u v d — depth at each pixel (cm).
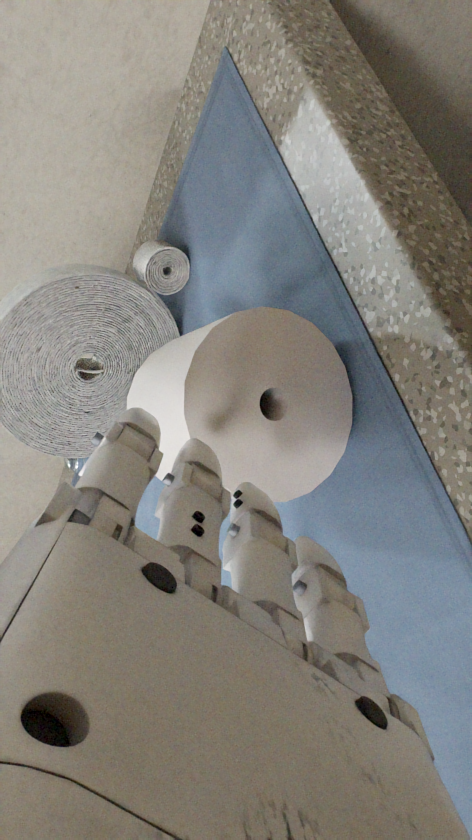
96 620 7.1
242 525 15.5
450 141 48.0
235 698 7.5
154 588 8.7
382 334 22.3
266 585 12.8
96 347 35.2
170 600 8.7
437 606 21.2
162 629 7.8
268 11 26.4
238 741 6.8
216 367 21.4
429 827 7.8
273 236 27.7
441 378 20.1
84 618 7.0
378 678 12.4
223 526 35.5
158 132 38.9
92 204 42.3
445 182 52.1
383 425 22.6
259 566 13.5
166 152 37.1
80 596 7.4
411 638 22.6
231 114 29.8
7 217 41.0
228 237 31.3
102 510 11.0
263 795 6.3
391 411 22.2
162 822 5.3
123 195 42.5
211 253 33.2
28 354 33.6
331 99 24.1
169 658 7.3
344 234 23.5
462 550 20.0
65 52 32.8
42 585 7.4
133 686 6.5
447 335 19.7
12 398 34.3
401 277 21.2
